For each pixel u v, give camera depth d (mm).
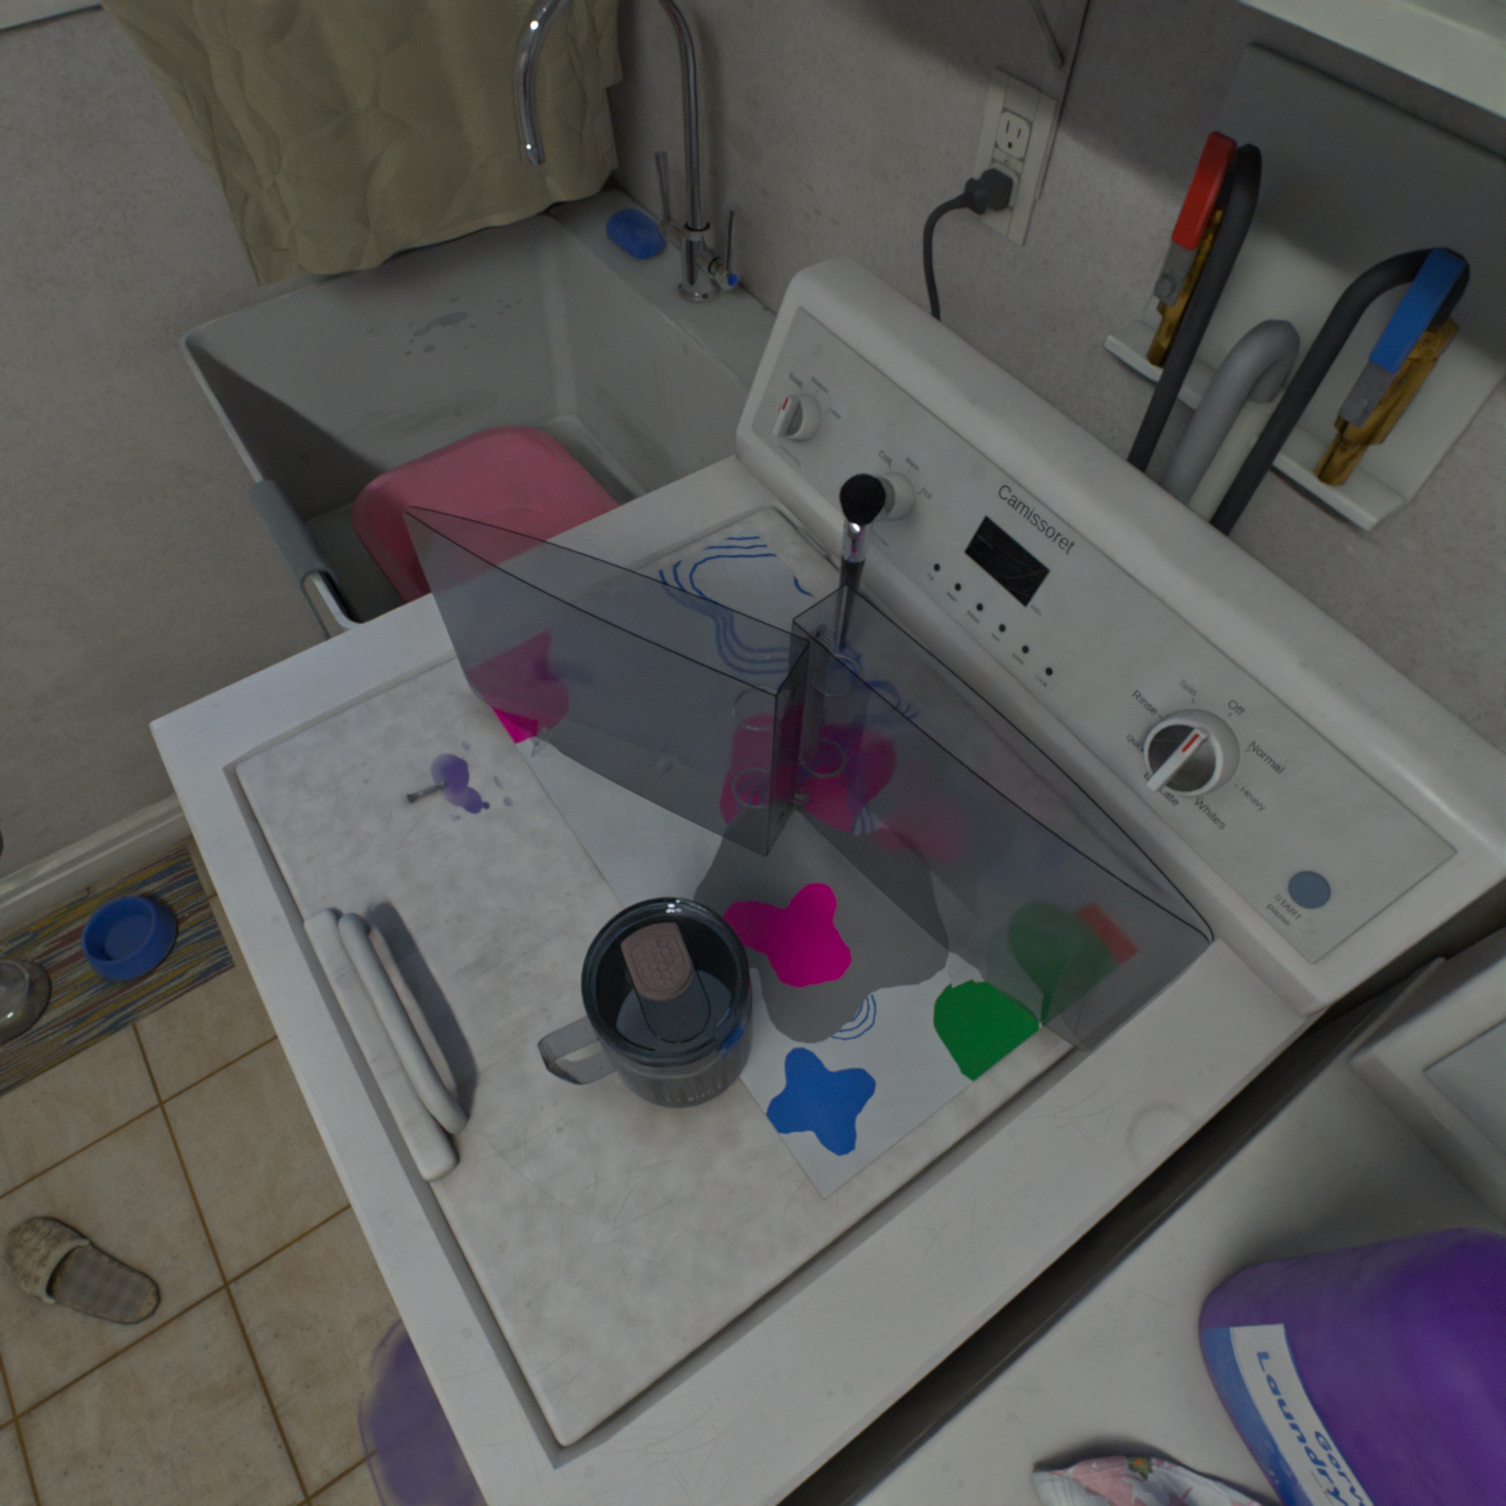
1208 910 643
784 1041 598
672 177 1178
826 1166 557
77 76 890
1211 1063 600
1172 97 617
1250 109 569
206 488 1276
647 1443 486
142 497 1231
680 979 501
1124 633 635
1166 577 609
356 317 1202
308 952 633
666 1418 493
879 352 738
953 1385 572
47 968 1547
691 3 979
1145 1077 595
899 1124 571
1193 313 596
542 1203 544
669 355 1152
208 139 873
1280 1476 458
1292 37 539
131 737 1489
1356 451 586
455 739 719
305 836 672
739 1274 526
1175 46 598
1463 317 528
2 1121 1417
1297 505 690
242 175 910
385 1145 565
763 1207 545
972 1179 561
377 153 959
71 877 1599
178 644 1422
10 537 1164
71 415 1108
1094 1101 586
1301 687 561
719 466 901
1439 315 510
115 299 1050
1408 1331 350
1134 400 767
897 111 822
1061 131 699
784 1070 588
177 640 1416
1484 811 509
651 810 687
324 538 1340
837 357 767
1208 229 588
